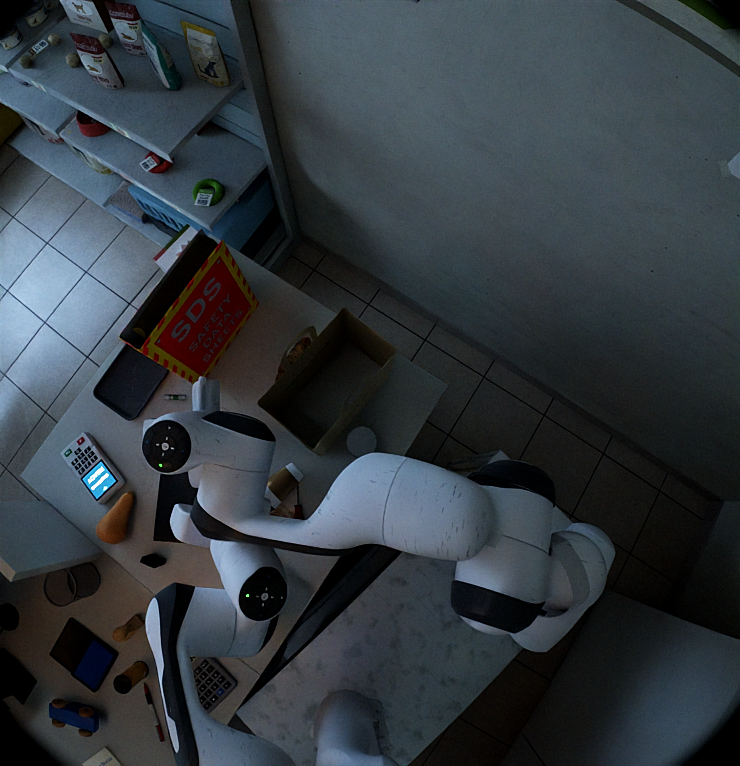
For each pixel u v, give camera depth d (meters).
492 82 0.797
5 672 0.865
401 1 0.747
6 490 1.695
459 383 1.861
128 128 1.083
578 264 1.092
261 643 0.608
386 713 0.993
